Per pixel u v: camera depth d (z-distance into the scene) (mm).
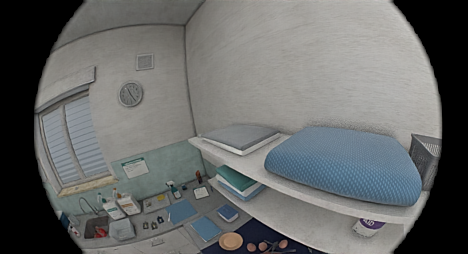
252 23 499
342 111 347
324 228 290
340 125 365
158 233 618
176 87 1250
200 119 1277
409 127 124
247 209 509
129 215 717
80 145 599
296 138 333
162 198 1044
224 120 937
